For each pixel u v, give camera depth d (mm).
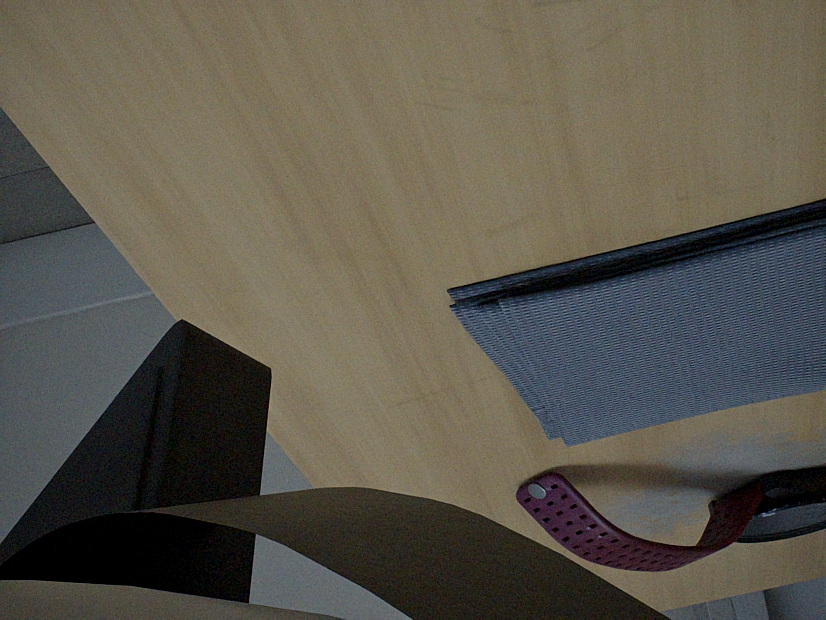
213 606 56
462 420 589
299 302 480
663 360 552
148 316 2577
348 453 598
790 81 416
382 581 58
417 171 424
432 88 390
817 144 449
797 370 577
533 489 657
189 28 352
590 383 559
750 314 530
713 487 714
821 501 705
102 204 411
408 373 542
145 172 401
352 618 2415
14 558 67
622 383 564
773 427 656
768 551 827
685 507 733
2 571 67
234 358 83
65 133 380
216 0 345
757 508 708
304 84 379
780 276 507
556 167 435
